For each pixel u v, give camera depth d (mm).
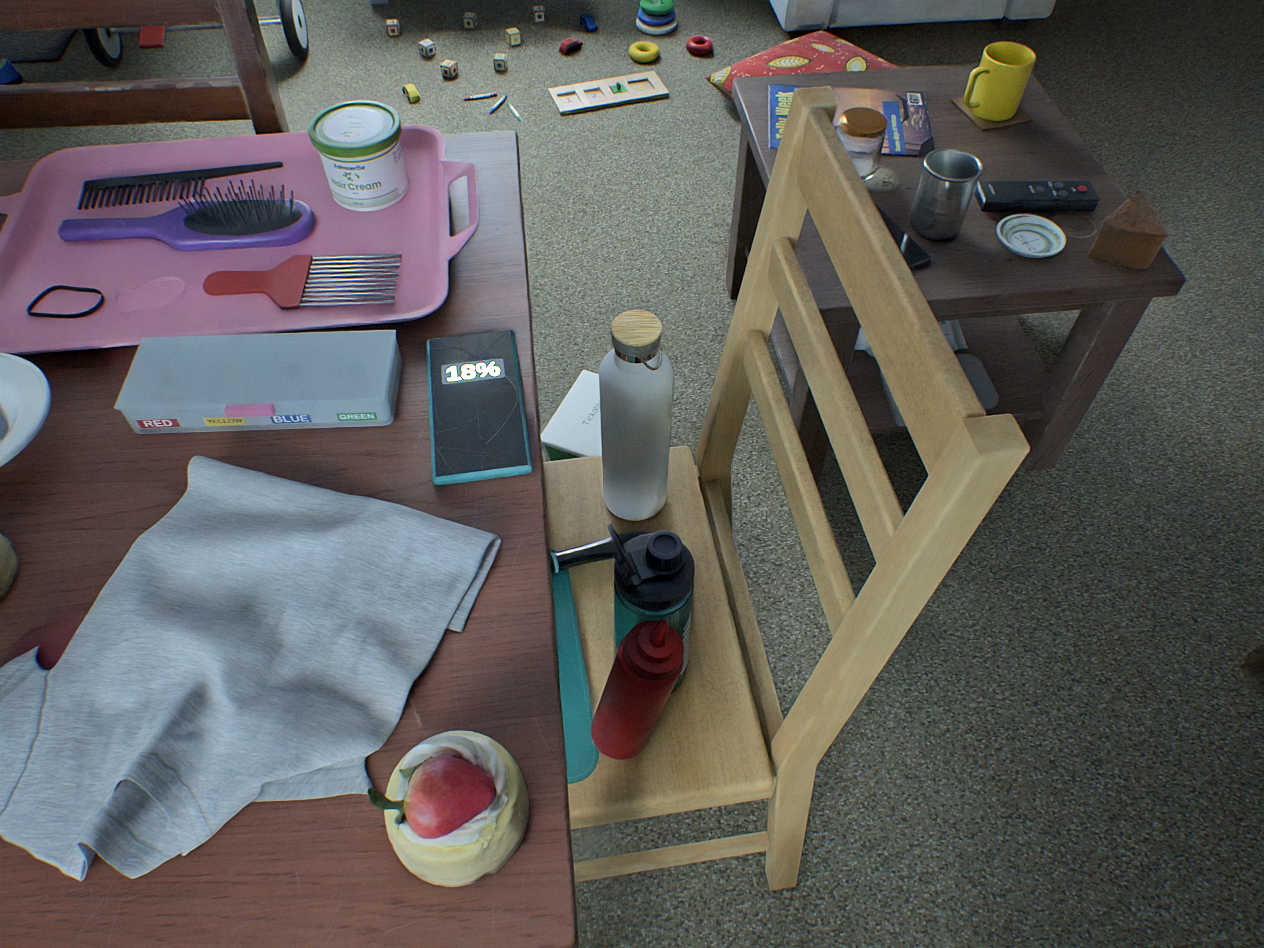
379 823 528
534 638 603
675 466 1080
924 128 1530
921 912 1197
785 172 778
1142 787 1301
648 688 743
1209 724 1360
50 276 819
